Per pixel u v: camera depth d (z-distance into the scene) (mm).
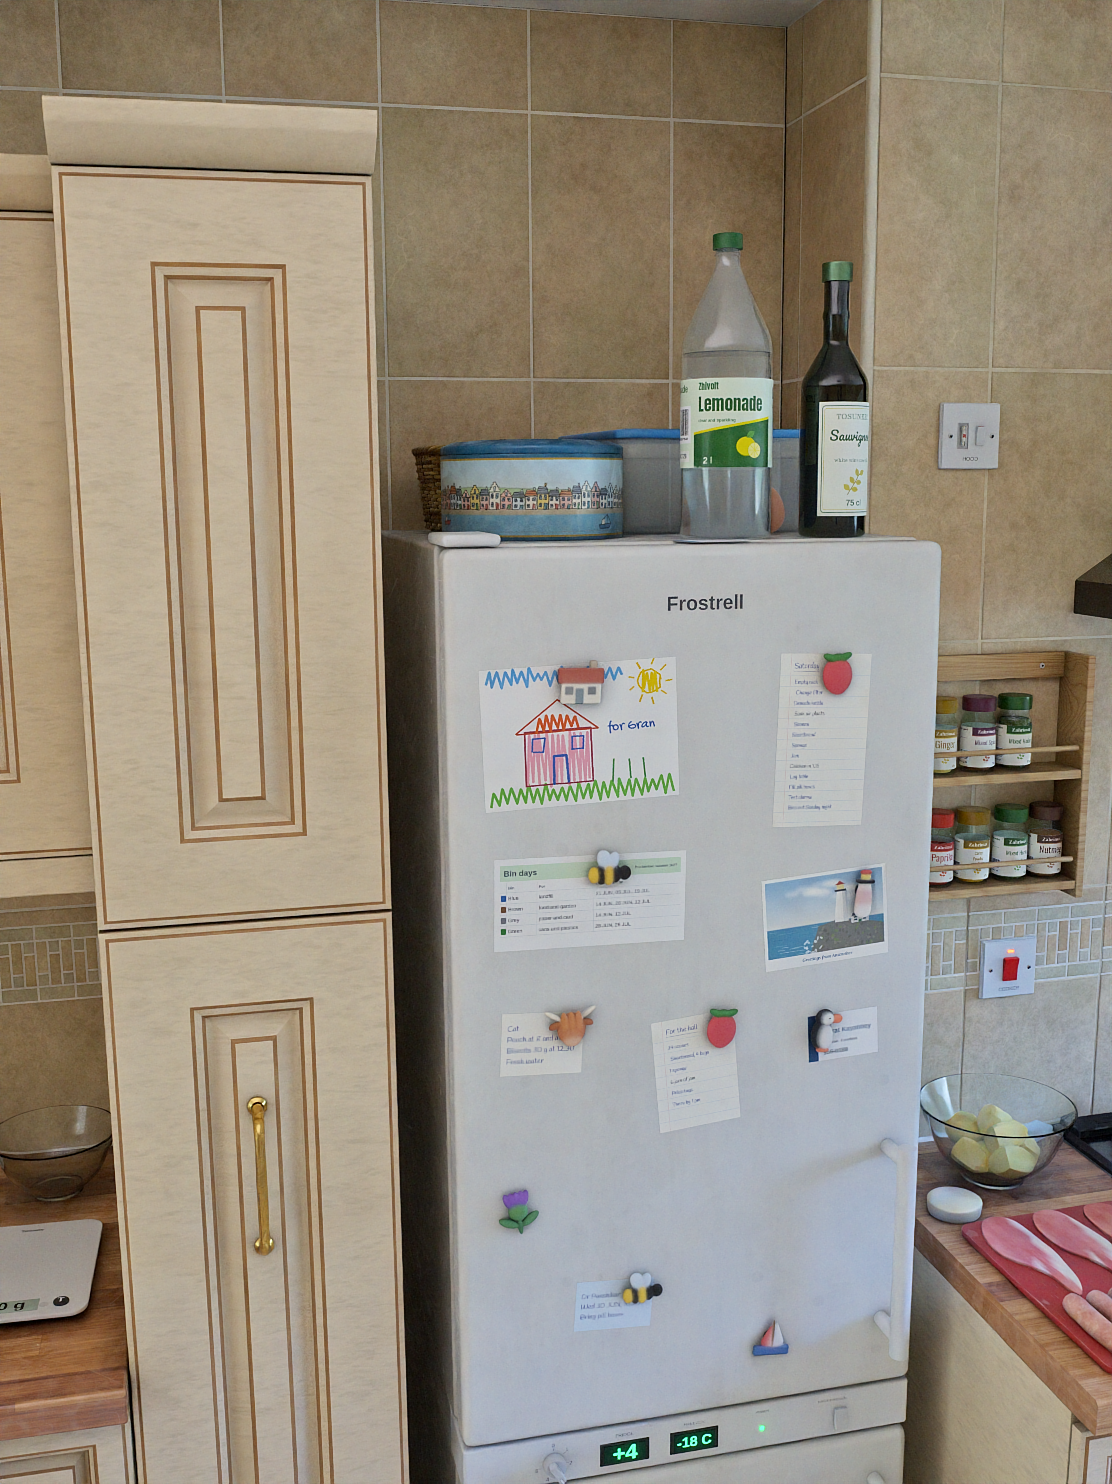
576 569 1490
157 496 1408
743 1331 1690
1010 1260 1745
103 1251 1801
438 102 1962
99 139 1324
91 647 1417
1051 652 1995
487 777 1505
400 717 1845
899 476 1911
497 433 2057
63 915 2026
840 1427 1743
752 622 1545
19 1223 1870
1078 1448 1528
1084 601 1975
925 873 1646
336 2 1910
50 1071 2058
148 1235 1530
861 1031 1659
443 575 1469
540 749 1513
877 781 1611
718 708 1552
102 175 1349
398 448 2028
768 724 1569
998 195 1879
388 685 1950
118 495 1399
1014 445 1943
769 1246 1679
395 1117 1576
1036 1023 2104
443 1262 1712
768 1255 1681
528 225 2018
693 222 2072
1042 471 1959
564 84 1997
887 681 1594
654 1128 1618
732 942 1602
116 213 1356
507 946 1541
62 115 1300
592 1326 1642
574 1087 1587
